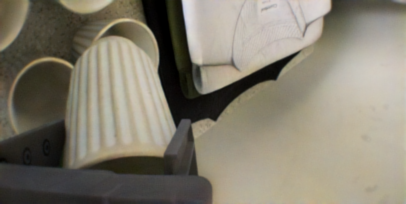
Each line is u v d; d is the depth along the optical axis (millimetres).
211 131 664
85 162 161
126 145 164
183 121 178
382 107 588
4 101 334
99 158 160
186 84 450
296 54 607
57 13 350
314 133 583
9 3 289
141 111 182
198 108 494
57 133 178
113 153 160
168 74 434
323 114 621
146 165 230
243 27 437
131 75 198
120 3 395
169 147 123
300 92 701
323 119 609
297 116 636
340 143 544
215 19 398
